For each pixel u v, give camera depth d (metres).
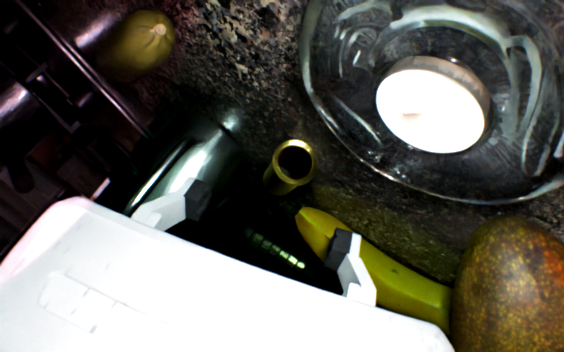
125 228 0.142
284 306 0.130
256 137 0.248
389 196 0.207
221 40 0.176
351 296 0.147
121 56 0.165
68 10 0.254
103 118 0.474
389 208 0.219
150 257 0.134
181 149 0.215
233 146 0.271
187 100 0.264
